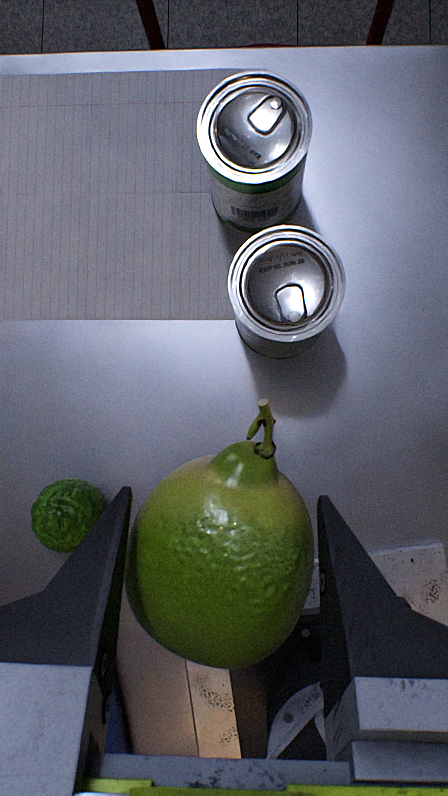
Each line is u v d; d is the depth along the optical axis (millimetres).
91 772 134
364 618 150
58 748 124
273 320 372
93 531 171
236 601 172
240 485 178
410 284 474
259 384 478
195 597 174
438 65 478
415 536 466
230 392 479
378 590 158
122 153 492
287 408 476
